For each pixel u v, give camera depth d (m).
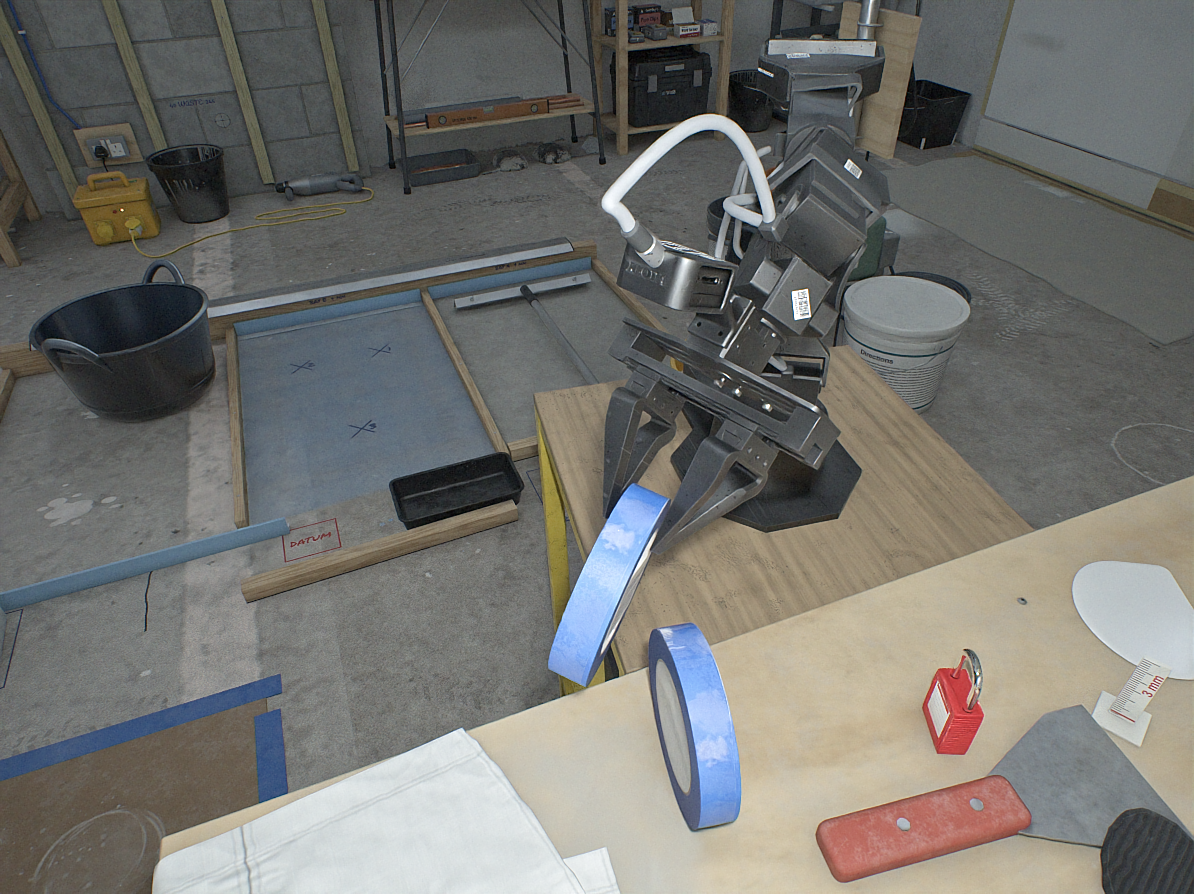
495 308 2.769
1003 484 1.967
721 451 0.424
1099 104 3.370
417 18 3.637
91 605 1.720
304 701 1.513
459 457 2.105
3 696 1.538
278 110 3.590
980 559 0.674
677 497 0.444
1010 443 2.097
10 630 1.669
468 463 1.996
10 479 2.076
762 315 0.443
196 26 3.301
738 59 4.435
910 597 0.643
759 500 0.865
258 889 0.471
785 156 0.538
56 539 1.889
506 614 1.672
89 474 2.085
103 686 1.551
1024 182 3.640
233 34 3.354
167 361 2.164
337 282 2.714
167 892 0.470
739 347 0.440
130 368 2.110
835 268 0.467
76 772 1.403
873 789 0.514
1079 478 1.978
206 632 1.652
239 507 1.908
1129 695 0.534
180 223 3.487
